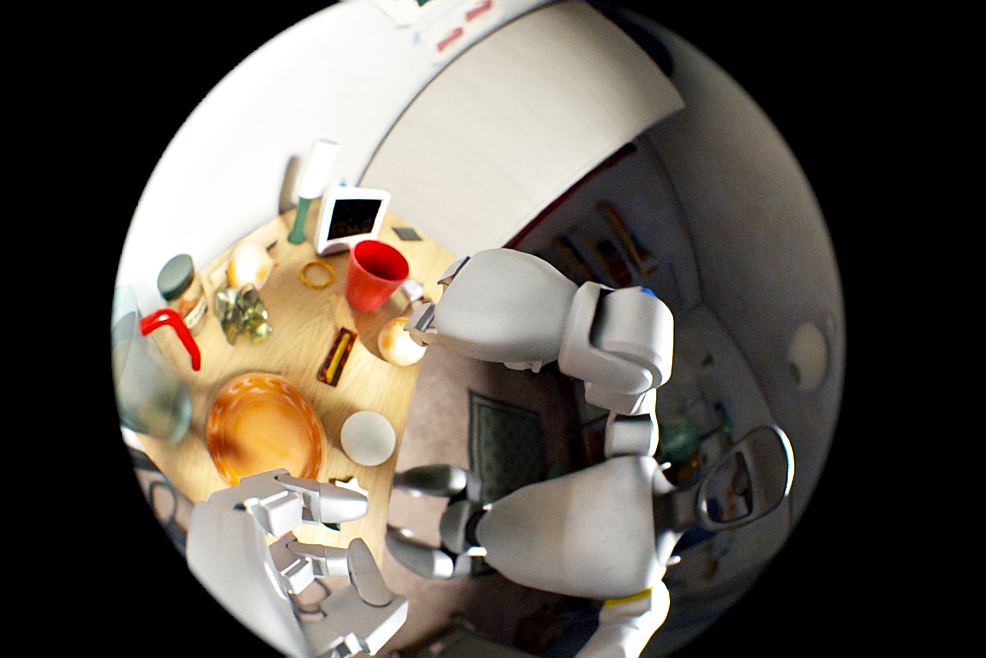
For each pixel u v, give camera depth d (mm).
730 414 1037
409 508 856
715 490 794
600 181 1177
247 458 112
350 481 193
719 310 1389
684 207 1046
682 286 1701
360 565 54
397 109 337
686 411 1416
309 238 318
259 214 216
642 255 1421
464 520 342
